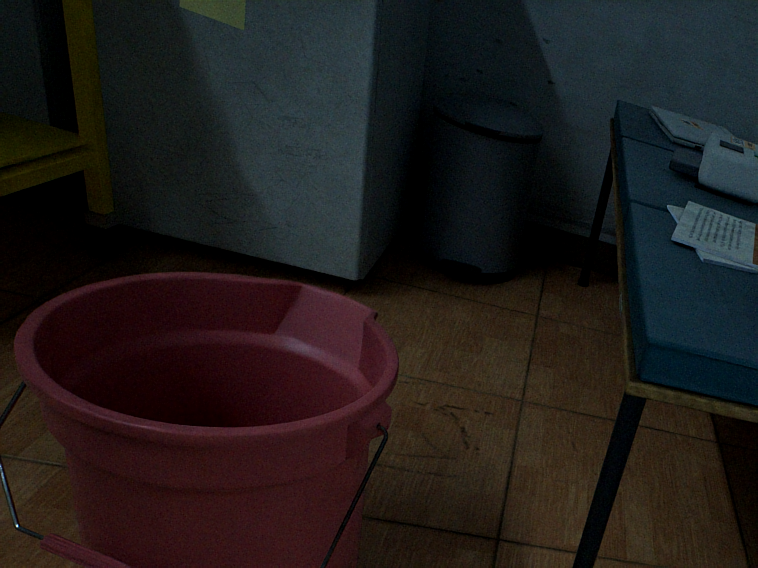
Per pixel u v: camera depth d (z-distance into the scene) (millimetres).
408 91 1606
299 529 746
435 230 1715
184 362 845
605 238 2032
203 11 1223
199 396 879
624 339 752
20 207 1428
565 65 1789
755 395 695
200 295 827
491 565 1007
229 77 1279
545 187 1944
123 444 616
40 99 1309
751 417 703
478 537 1045
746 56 1811
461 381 1379
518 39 1751
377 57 1307
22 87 1296
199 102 1296
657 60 1800
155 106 1294
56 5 1284
